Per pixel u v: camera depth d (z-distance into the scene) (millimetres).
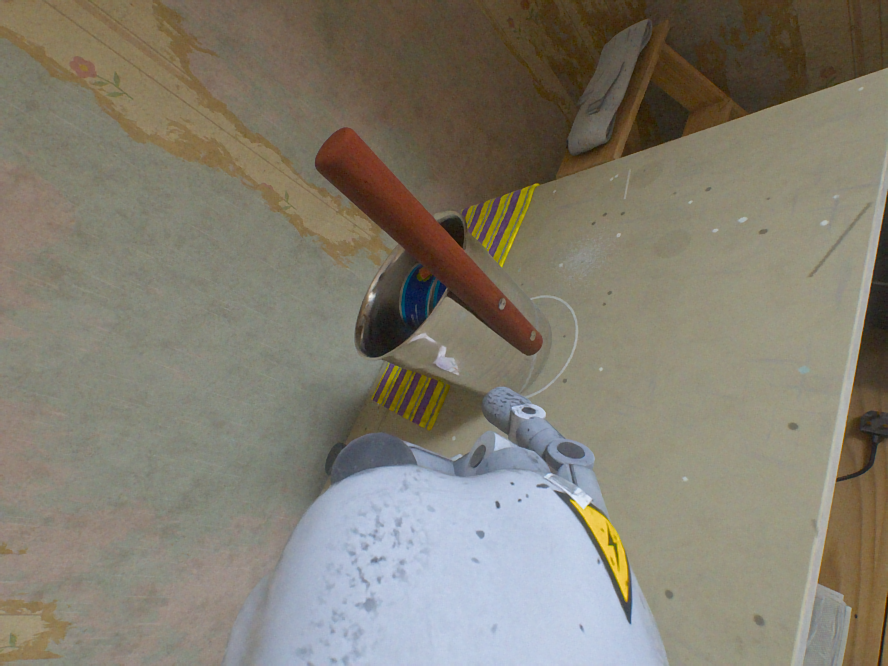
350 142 217
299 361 731
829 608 713
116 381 570
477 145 957
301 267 720
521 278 594
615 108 750
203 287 627
